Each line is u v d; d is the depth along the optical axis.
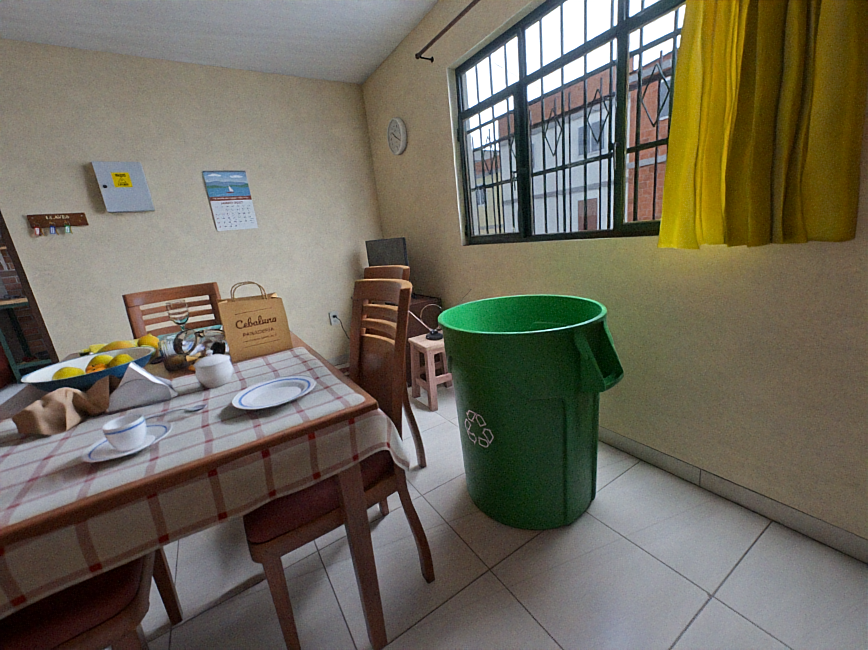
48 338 2.377
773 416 1.238
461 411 1.411
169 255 2.643
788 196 1.016
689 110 1.181
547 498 1.311
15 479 0.680
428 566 1.187
